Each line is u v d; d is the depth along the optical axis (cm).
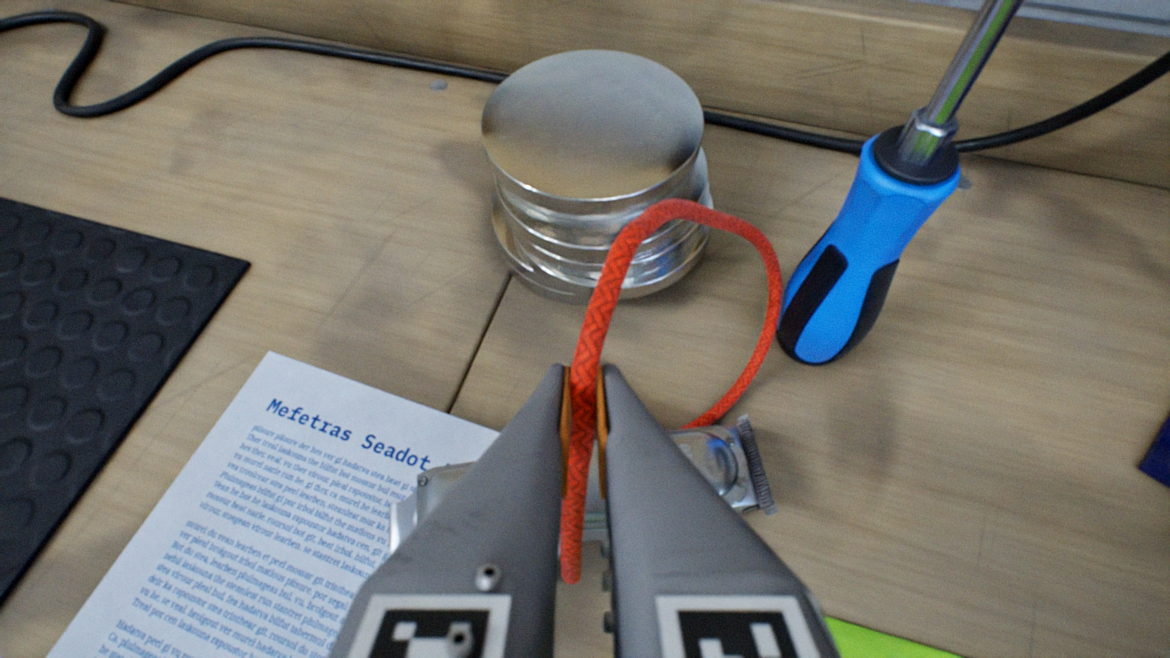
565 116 27.4
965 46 15.6
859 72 33.0
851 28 31.3
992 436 26.4
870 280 22.2
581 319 30.1
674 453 9.6
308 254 32.7
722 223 19.7
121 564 24.6
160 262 32.3
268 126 38.1
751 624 6.2
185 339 29.7
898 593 23.3
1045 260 31.1
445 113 38.3
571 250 26.3
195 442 27.3
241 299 31.3
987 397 27.3
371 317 30.5
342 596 23.7
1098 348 28.4
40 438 27.2
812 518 24.8
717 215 19.2
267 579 24.1
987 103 32.3
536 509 8.3
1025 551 23.9
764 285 30.8
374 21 40.0
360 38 41.5
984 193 33.6
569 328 29.8
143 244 33.0
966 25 30.0
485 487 8.6
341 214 34.1
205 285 31.4
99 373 28.9
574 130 26.9
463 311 30.5
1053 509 24.7
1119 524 24.3
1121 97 26.3
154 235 33.7
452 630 6.1
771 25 32.4
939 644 22.3
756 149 35.8
